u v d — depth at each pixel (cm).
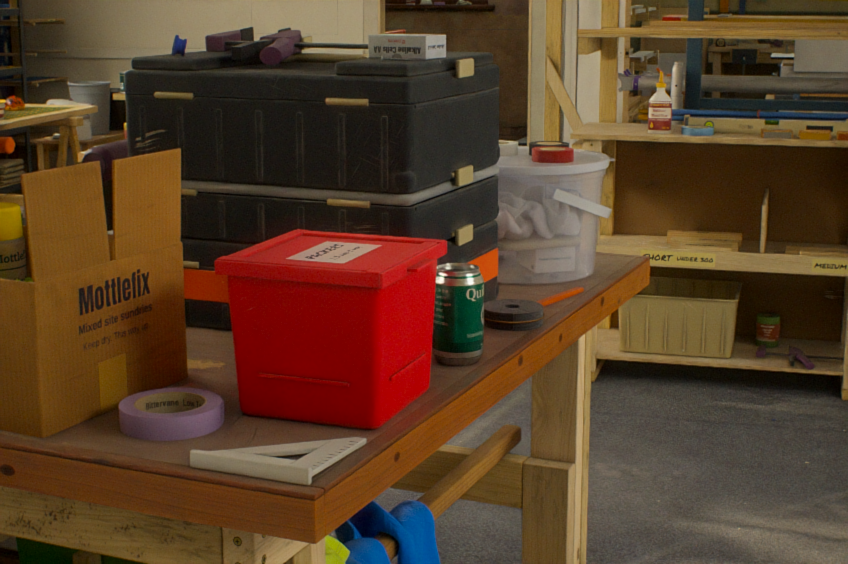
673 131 485.8
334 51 905.5
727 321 485.8
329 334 146.9
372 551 192.9
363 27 898.9
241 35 205.8
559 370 241.1
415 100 174.1
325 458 137.0
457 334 171.7
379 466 143.0
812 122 472.4
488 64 199.3
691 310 488.2
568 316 199.8
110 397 155.2
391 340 148.7
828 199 503.6
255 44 194.3
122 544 145.2
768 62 1091.0
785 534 359.8
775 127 476.0
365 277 143.1
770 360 487.9
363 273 143.1
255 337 150.3
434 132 180.6
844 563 341.6
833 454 420.5
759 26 486.4
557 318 197.4
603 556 346.7
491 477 246.3
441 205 184.8
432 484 251.5
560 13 788.1
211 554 140.6
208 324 191.6
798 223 508.3
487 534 360.7
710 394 481.9
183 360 167.2
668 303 489.8
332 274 144.4
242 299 149.7
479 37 1203.5
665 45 1152.5
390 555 200.5
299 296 147.1
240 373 152.2
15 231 171.5
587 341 242.9
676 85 544.6
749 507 378.5
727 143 465.4
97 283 151.4
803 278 511.9
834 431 441.9
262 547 139.9
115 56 948.0
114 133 802.7
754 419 454.3
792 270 469.5
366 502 140.8
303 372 149.2
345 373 147.4
